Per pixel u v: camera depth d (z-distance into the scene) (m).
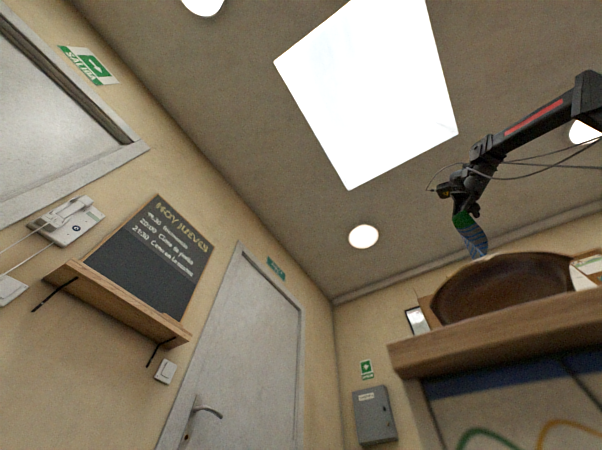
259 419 1.424
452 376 0.310
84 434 0.812
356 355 2.507
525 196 2.327
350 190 2.309
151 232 1.297
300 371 1.924
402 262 2.808
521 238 2.487
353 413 2.154
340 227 2.546
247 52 1.725
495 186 2.272
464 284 0.442
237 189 2.316
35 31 1.299
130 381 0.966
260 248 2.246
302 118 1.961
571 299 0.272
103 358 0.926
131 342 1.024
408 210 2.424
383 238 2.620
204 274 1.525
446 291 0.467
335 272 2.908
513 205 2.381
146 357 1.047
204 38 1.686
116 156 1.338
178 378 1.122
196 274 1.431
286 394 1.711
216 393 1.263
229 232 1.942
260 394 1.510
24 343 0.786
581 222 2.316
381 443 1.915
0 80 1.106
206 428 1.148
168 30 1.667
